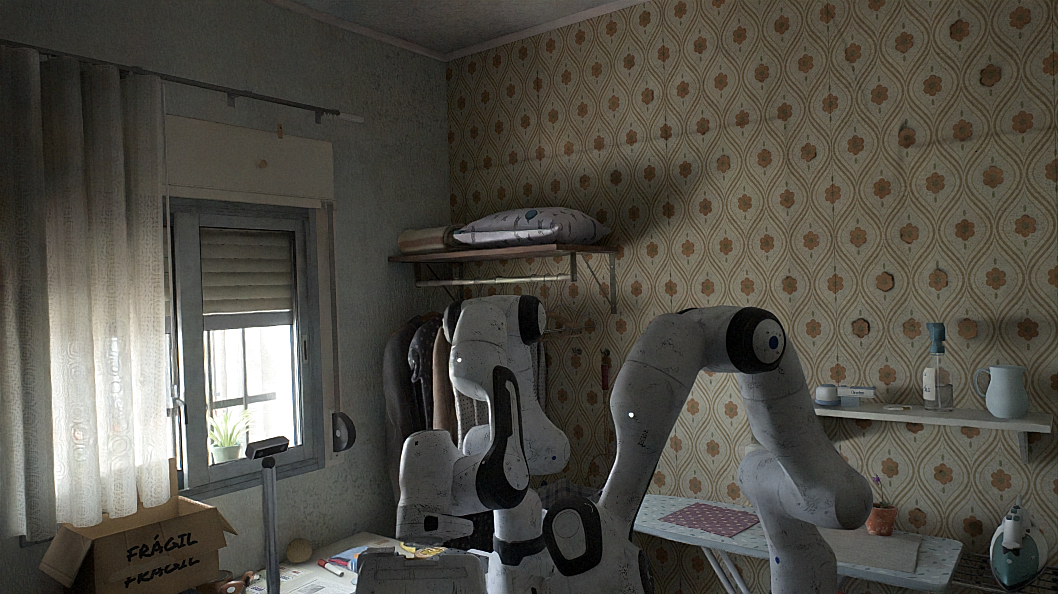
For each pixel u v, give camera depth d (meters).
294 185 2.428
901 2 1.988
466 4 2.502
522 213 2.421
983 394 1.899
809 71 2.142
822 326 2.141
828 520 1.173
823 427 2.138
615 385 1.100
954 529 1.949
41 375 1.693
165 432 1.964
